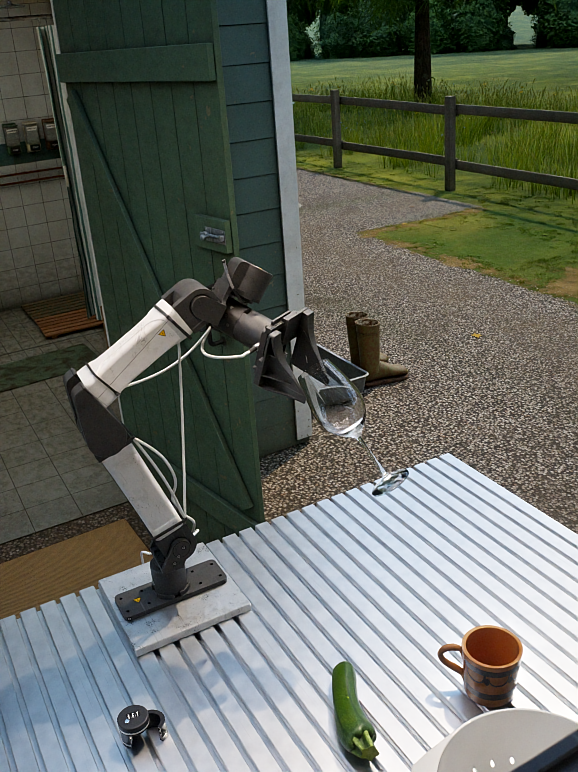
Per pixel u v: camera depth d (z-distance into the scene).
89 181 2.642
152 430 2.898
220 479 2.587
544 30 46.165
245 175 3.013
